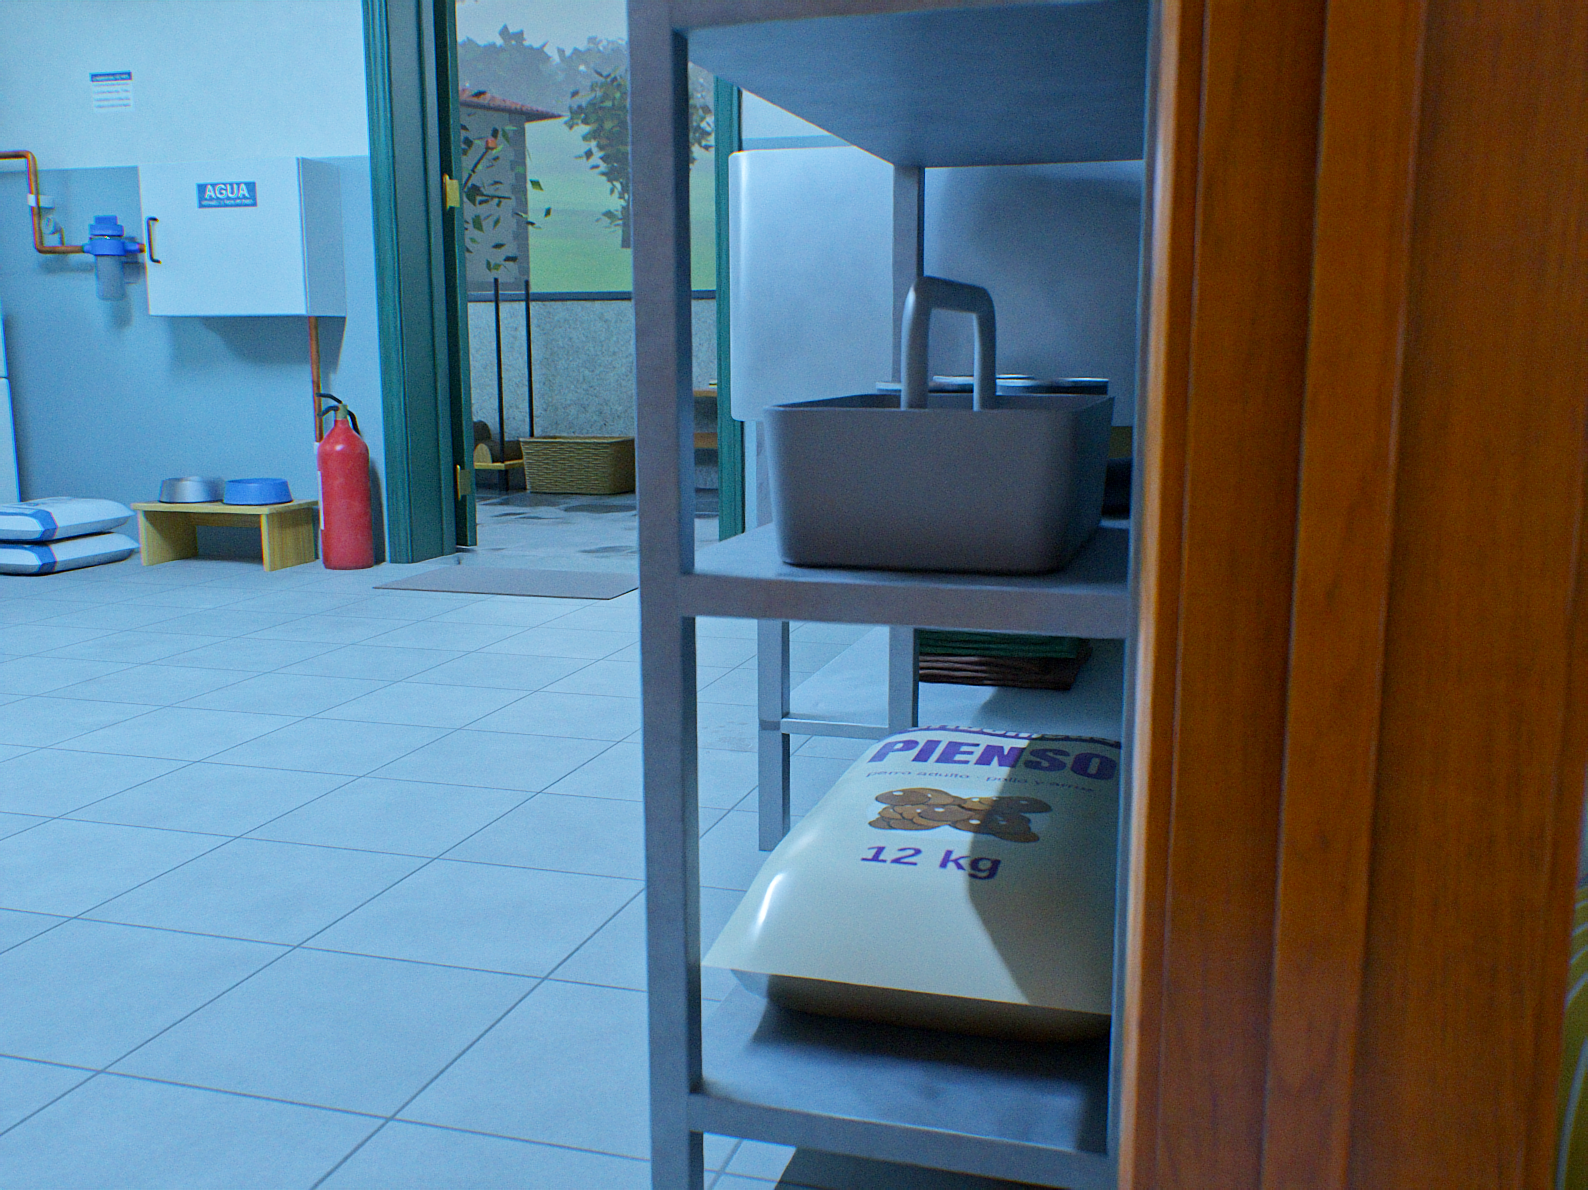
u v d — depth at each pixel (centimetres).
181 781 227.7
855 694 204.9
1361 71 57.0
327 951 163.6
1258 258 60.3
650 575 101.8
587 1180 118.6
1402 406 59.7
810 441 101.3
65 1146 123.8
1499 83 56.8
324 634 343.5
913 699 178.3
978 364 126.2
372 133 433.2
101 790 223.2
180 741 250.8
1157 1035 67.6
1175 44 60.6
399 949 164.1
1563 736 60.6
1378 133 57.2
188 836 202.1
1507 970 62.2
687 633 103.0
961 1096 107.4
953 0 90.0
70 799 218.8
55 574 435.4
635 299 98.8
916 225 168.8
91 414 480.1
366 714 268.8
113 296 456.5
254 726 260.5
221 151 450.6
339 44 433.6
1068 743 153.3
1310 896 62.8
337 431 438.1
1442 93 57.4
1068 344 170.7
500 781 227.2
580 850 196.0
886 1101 106.7
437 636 340.7
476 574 428.9
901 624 97.4
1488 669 60.4
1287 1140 64.8
